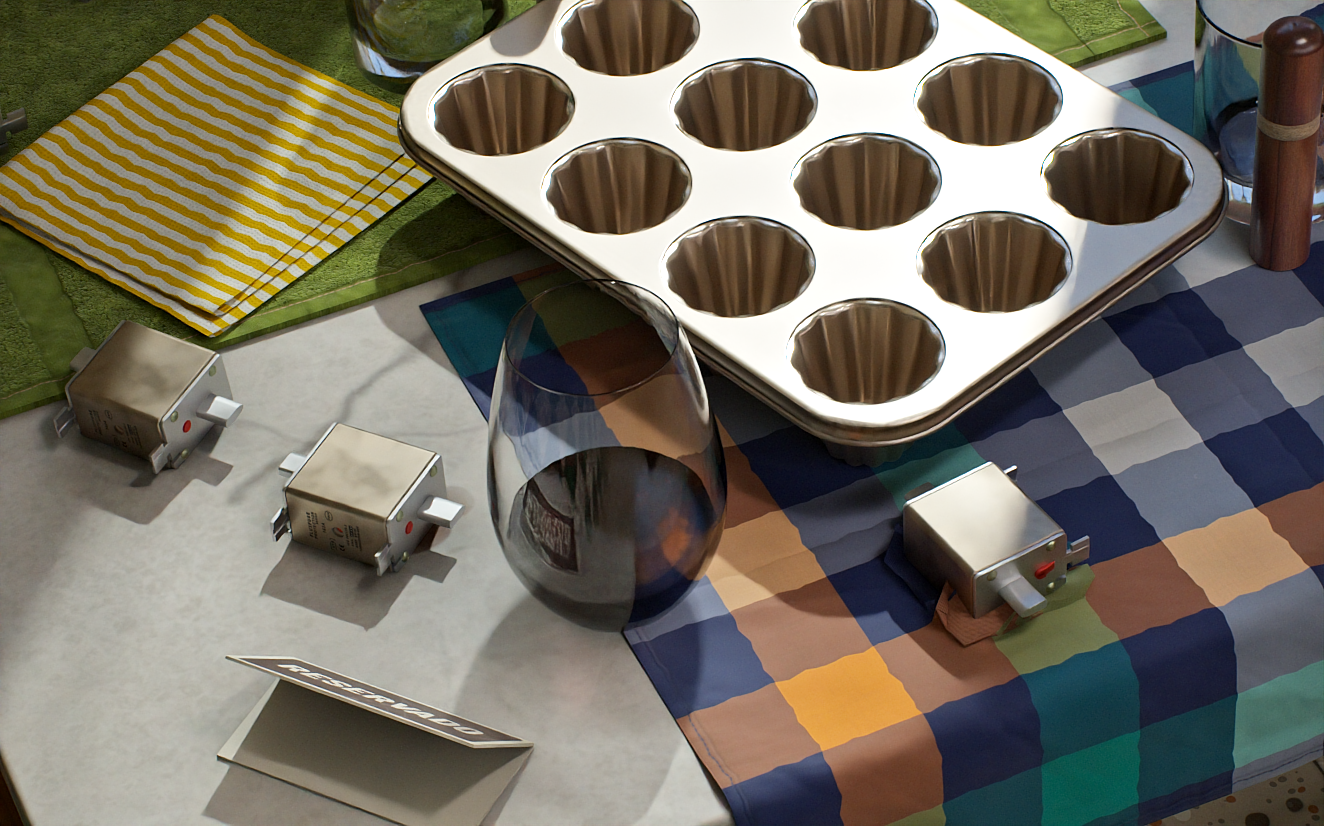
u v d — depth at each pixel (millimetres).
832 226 1652
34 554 1612
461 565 1592
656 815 1487
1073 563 1556
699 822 1483
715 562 1583
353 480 1589
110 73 1840
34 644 1574
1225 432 1621
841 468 1619
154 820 1501
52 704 1549
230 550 1606
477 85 1744
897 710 1514
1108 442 1621
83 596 1592
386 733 1524
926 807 1520
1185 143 1678
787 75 1730
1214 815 2448
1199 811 2451
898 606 1559
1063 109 1699
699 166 1685
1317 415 1625
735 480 1618
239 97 1814
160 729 1535
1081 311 1607
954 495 1560
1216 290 1687
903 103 1708
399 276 1721
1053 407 1639
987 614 1543
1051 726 1523
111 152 1789
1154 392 1641
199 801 1506
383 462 1596
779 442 1633
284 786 1509
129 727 1537
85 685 1555
